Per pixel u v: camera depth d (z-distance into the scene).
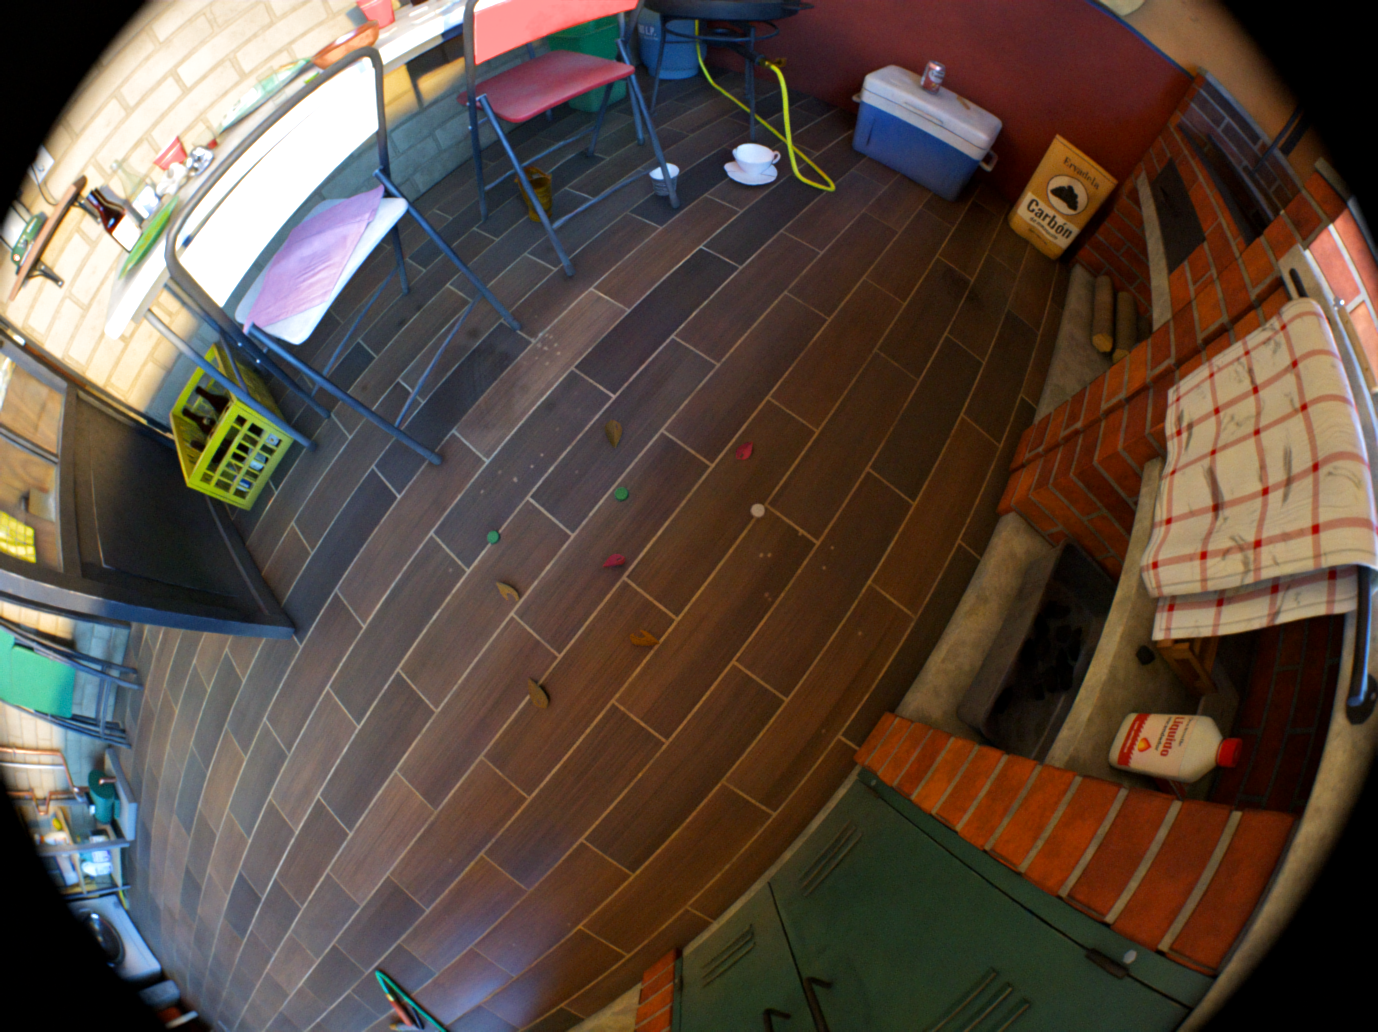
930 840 0.430
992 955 0.206
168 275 0.371
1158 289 0.506
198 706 0.789
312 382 1.060
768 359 1.034
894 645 0.862
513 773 0.801
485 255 1.151
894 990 0.253
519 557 0.921
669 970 0.601
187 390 0.805
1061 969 0.132
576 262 1.126
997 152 1.114
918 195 1.224
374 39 0.394
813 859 0.622
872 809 0.604
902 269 1.119
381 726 0.818
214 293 0.367
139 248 0.319
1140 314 1.035
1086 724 0.369
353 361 1.070
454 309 1.099
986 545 0.911
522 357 1.047
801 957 0.414
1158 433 0.442
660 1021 0.448
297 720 0.808
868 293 1.091
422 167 1.183
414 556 0.923
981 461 0.965
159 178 0.373
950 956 0.244
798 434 0.983
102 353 0.466
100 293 0.374
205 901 0.541
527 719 0.833
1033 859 0.265
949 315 1.078
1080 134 0.791
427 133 1.087
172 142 0.309
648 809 0.784
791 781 0.795
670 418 0.997
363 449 0.995
